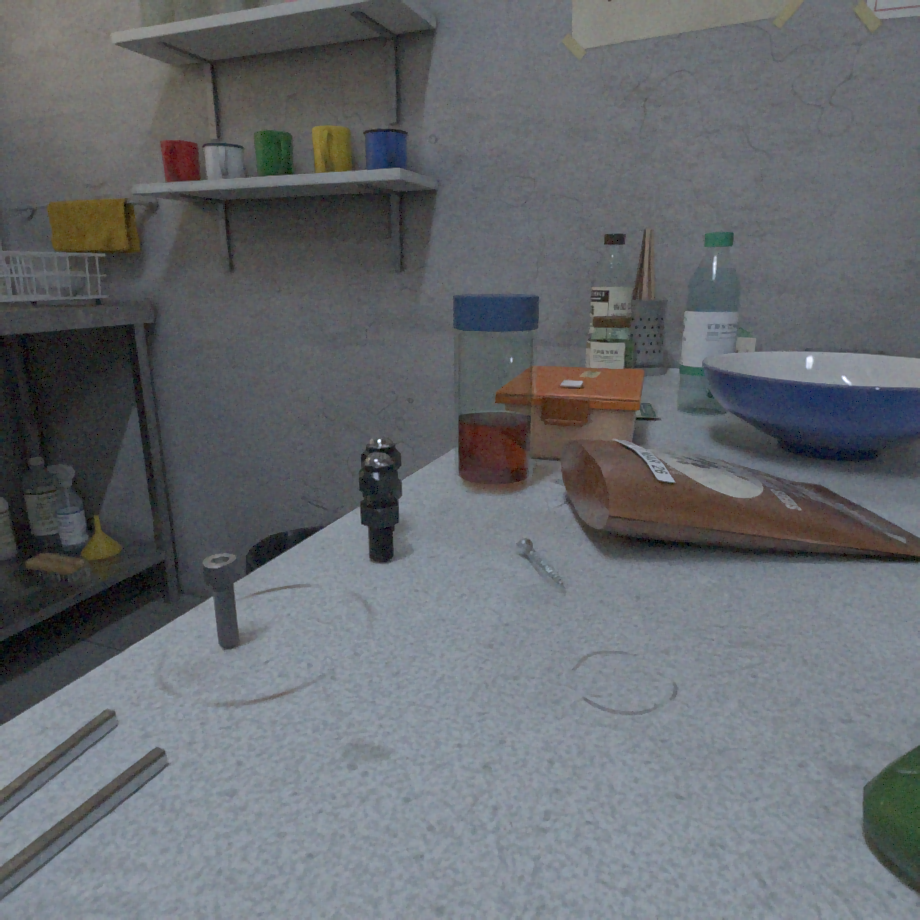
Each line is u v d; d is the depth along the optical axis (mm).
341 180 1278
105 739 266
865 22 1062
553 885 202
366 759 254
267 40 1371
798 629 346
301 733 269
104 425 1936
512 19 1254
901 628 347
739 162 1175
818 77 1103
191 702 288
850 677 305
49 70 1686
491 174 1341
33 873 207
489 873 206
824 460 654
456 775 246
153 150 1630
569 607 369
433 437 1542
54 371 1956
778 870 207
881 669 312
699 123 1183
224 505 1840
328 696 292
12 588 1662
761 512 422
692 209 1221
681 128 1195
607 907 195
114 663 317
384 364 1541
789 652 325
